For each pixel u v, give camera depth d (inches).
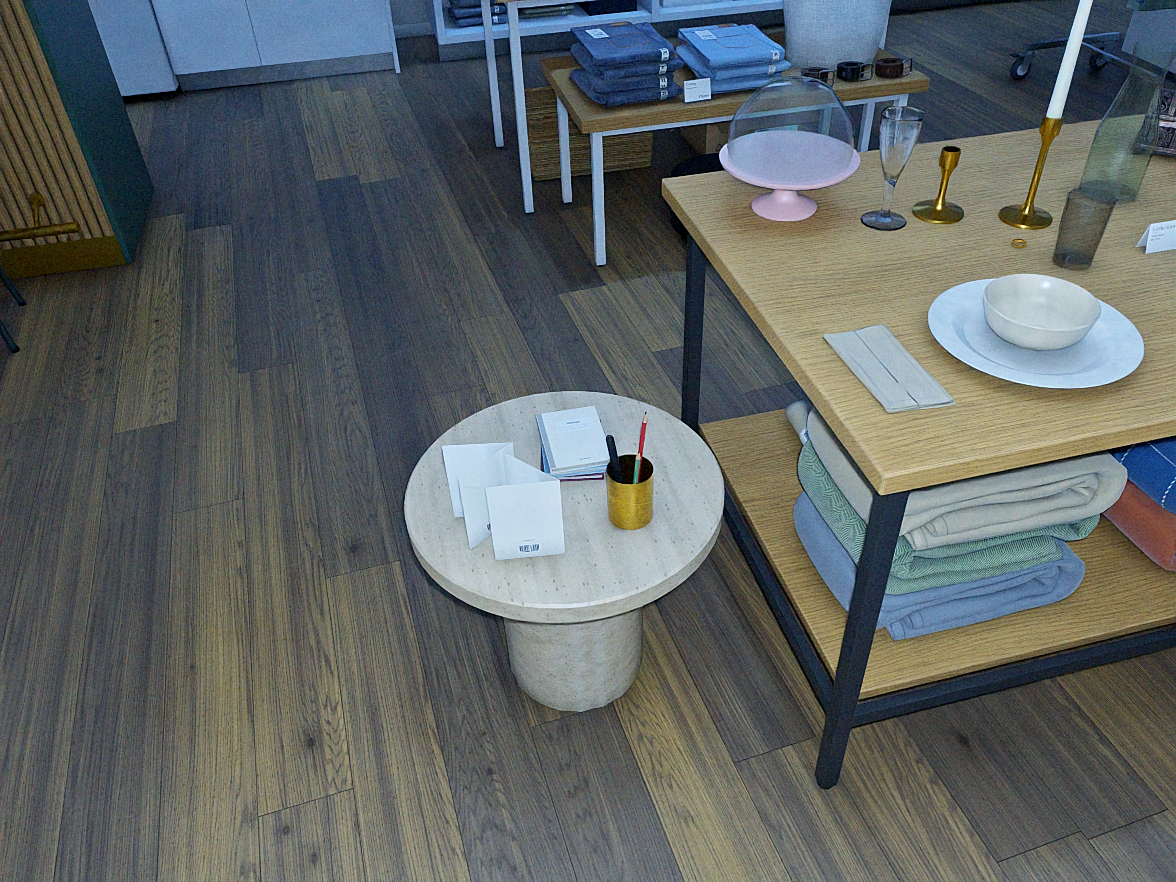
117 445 93.10
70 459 91.61
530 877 58.14
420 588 77.09
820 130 136.08
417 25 198.26
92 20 125.06
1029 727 65.29
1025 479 54.43
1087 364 47.30
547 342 105.30
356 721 67.32
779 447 76.19
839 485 58.51
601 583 53.34
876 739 64.92
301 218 132.07
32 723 68.02
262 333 108.61
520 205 133.21
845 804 61.26
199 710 68.46
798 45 113.87
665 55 104.44
